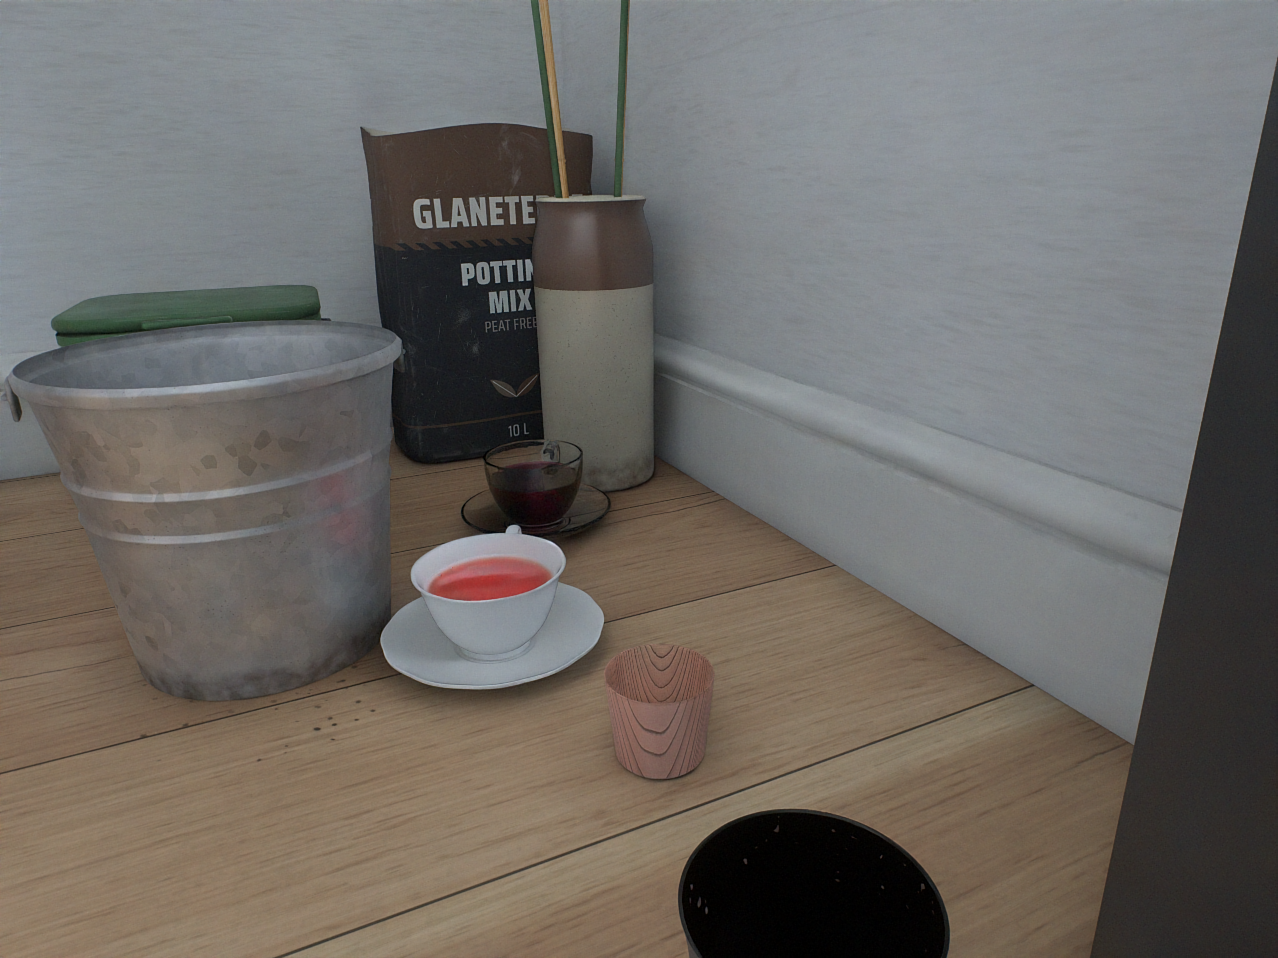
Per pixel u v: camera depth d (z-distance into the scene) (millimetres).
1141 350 459
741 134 761
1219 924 228
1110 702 490
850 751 482
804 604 646
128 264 956
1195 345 432
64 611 656
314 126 995
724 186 800
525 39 1068
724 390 825
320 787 461
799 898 302
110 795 458
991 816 431
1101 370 482
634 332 834
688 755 458
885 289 628
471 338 944
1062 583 507
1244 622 221
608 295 809
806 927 304
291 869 407
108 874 406
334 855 415
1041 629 526
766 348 780
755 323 790
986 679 547
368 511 557
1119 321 467
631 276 814
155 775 473
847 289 666
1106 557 481
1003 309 536
